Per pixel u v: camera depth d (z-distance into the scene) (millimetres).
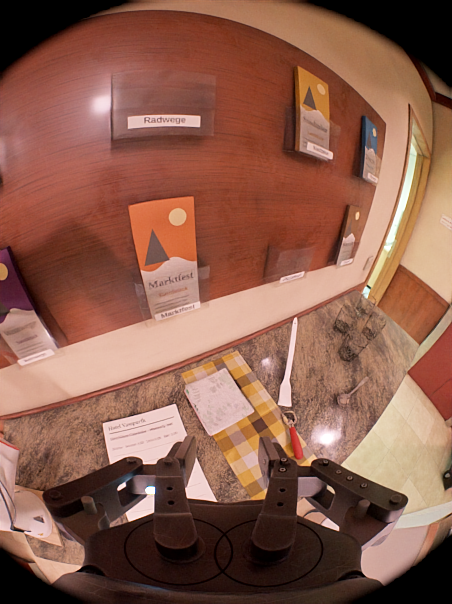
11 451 169
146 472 73
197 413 445
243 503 51
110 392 477
